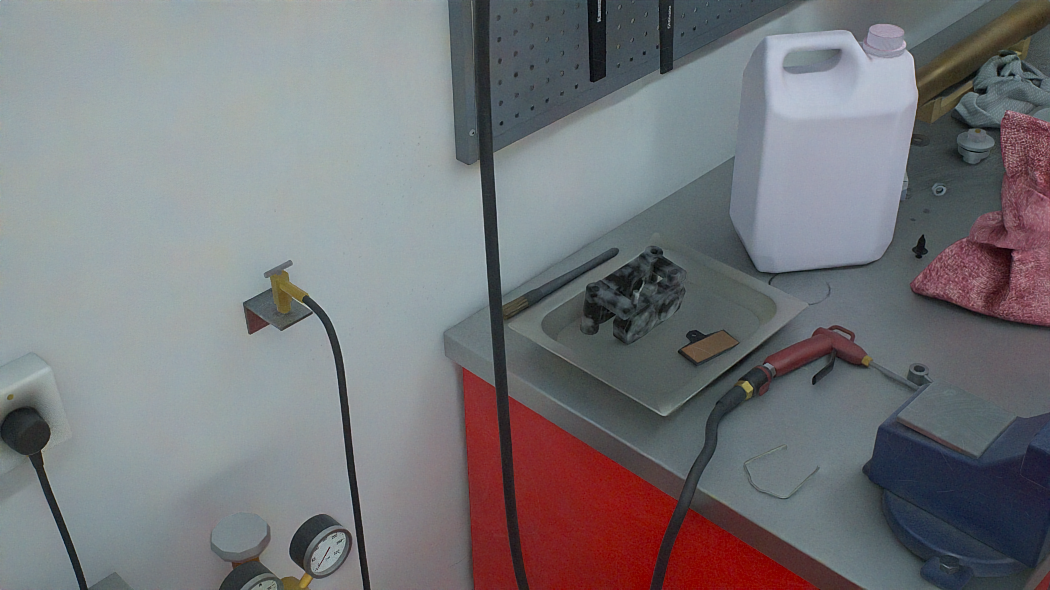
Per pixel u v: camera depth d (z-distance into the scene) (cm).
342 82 124.5
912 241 166.7
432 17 130.0
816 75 150.4
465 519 173.4
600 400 140.9
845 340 146.2
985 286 151.3
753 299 153.3
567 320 151.4
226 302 124.9
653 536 141.6
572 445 145.2
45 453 116.0
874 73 148.0
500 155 147.2
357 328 140.9
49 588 123.0
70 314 111.9
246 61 114.9
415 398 154.0
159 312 119.2
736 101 181.6
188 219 117.3
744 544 130.6
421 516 165.2
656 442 135.1
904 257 163.6
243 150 118.8
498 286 123.6
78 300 111.9
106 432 120.3
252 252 124.8
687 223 171.0
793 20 184.3
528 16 137.6
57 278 109.4
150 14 105.6
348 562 157.4
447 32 132.5
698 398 141.0
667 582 143.5
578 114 155.1
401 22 127.1
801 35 147.4
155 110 109.8
